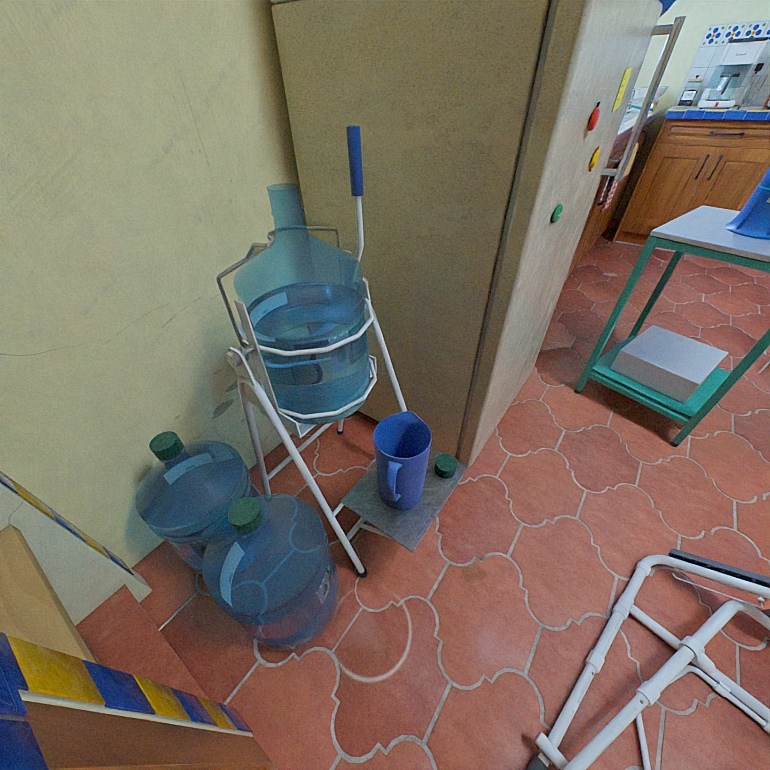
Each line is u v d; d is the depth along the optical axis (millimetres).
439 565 1033
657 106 2603
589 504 1168
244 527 635
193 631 924
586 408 1505
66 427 765
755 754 731
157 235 762
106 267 710
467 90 615
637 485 1220
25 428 706
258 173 891
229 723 611
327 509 867
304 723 785
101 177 650
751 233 1028
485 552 1058
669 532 1089
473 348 927
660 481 1226
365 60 687
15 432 695
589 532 1099
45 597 551
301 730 776
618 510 1149
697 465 1272
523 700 804
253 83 799
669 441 1358
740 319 2010
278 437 1378
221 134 786
